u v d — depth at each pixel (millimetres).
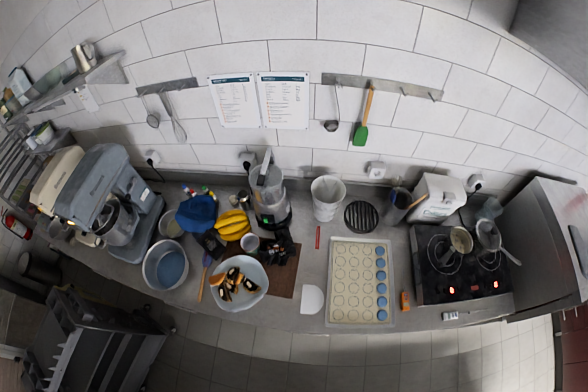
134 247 883
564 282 403
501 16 305
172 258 879
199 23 493
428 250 822
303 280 853
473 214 991
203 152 985
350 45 525
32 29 314
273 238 973
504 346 1063
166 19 469
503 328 1173
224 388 1142
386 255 895
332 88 654
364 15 444
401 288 802
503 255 751
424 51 487
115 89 681
